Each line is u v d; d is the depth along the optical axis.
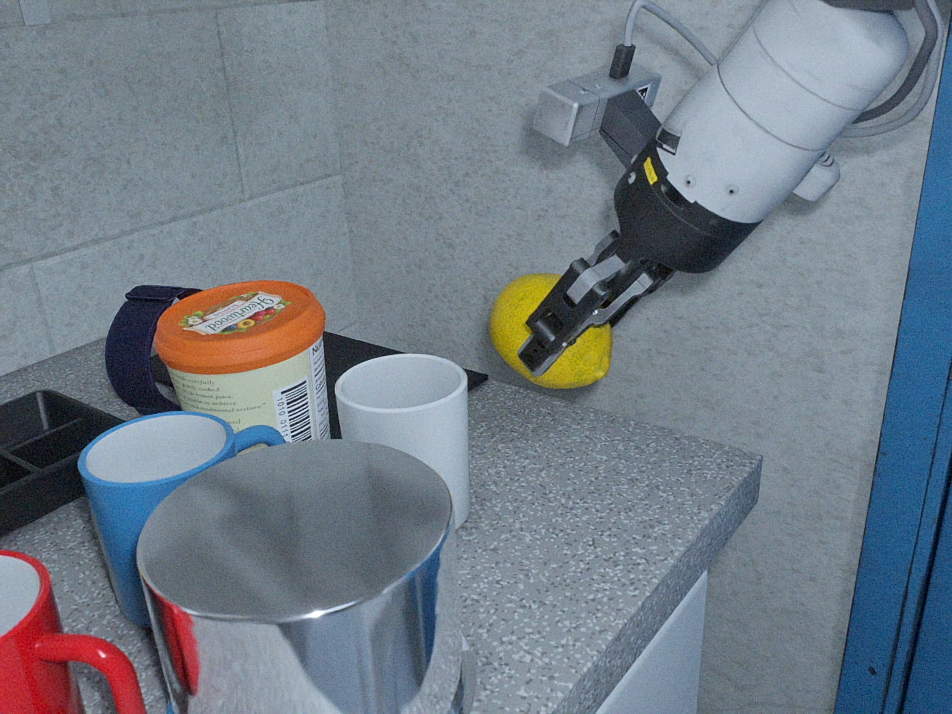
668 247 0.472
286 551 0.372
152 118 0.870
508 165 0.941
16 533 0.571
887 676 0.875
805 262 0.787
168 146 0.891
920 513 0.795
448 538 0.382
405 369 0.570
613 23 0.814
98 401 0.743
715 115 0.426
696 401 0.906
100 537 0.466
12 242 0.786
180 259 0.931
